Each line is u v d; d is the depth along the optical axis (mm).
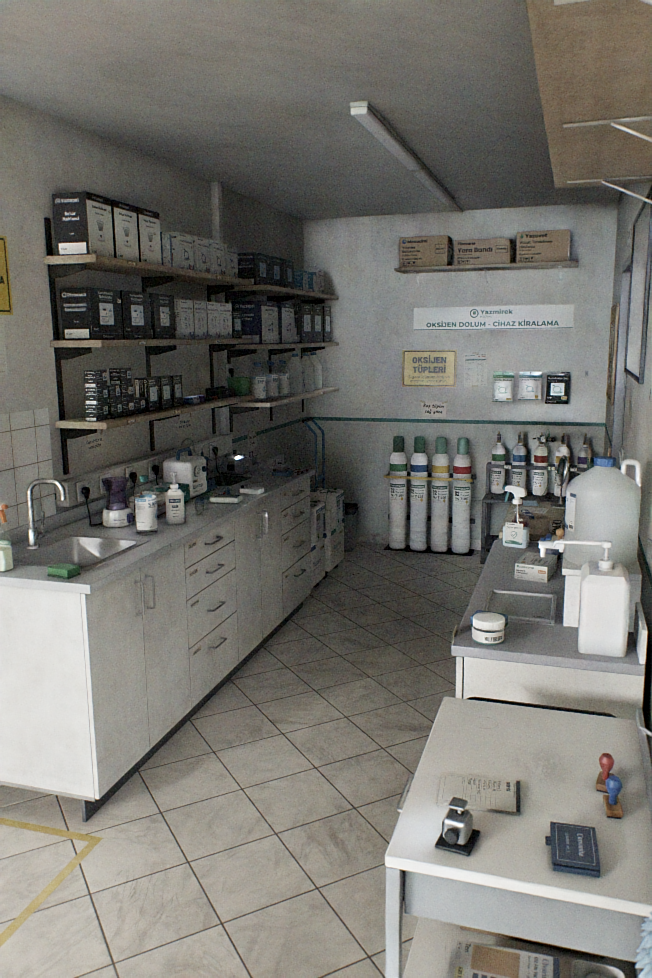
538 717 1788
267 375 5256
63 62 2690
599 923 1258
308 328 5806
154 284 4037
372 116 3244
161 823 2850
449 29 2433
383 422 6450
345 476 6632
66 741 2817
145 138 3717
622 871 1276
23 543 3202
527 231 5610
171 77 2852
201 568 3525
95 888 2519
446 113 3350
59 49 2569
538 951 1586
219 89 2994
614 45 1336
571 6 1175
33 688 2817
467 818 1339
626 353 3603
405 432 6412
